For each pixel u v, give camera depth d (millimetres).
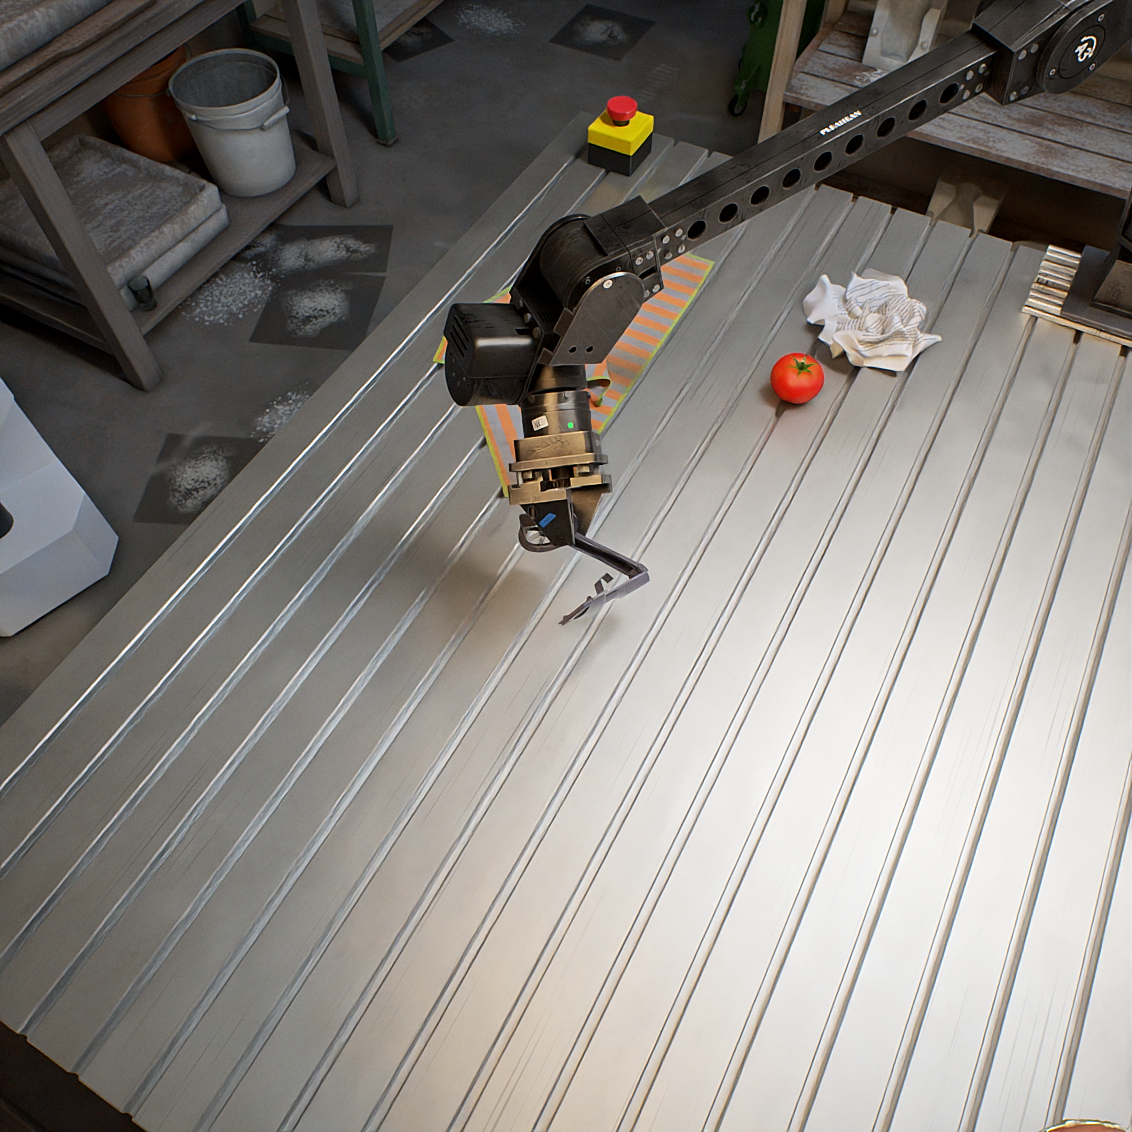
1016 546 930
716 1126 668
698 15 3213
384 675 859
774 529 959
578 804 791
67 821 787
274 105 2281
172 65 2339
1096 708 834
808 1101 679
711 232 687
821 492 970
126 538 2027
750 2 3258
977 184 2186
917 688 846
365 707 842
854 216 1217
